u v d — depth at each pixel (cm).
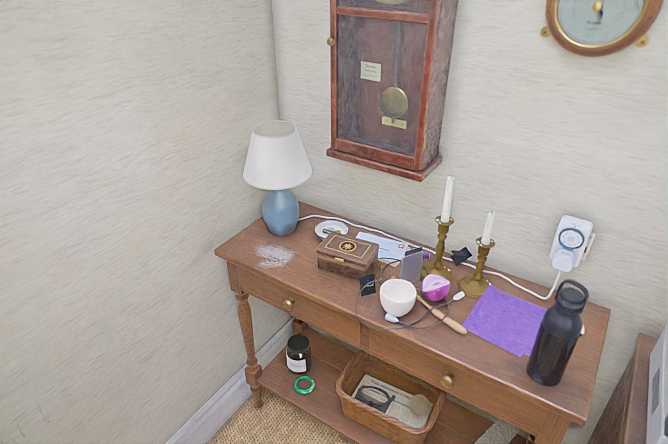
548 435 102.9
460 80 115.1
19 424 107.8
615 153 103.2
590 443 135.7
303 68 140.1
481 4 104.4
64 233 103.0
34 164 93.2
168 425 154.3
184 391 156.0
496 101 112.5
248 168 132.8
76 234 105.5
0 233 91.7
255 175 131.0
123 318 124.4
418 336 111.0
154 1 104.4
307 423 179.4
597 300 121.7
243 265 135.9
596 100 100.5
